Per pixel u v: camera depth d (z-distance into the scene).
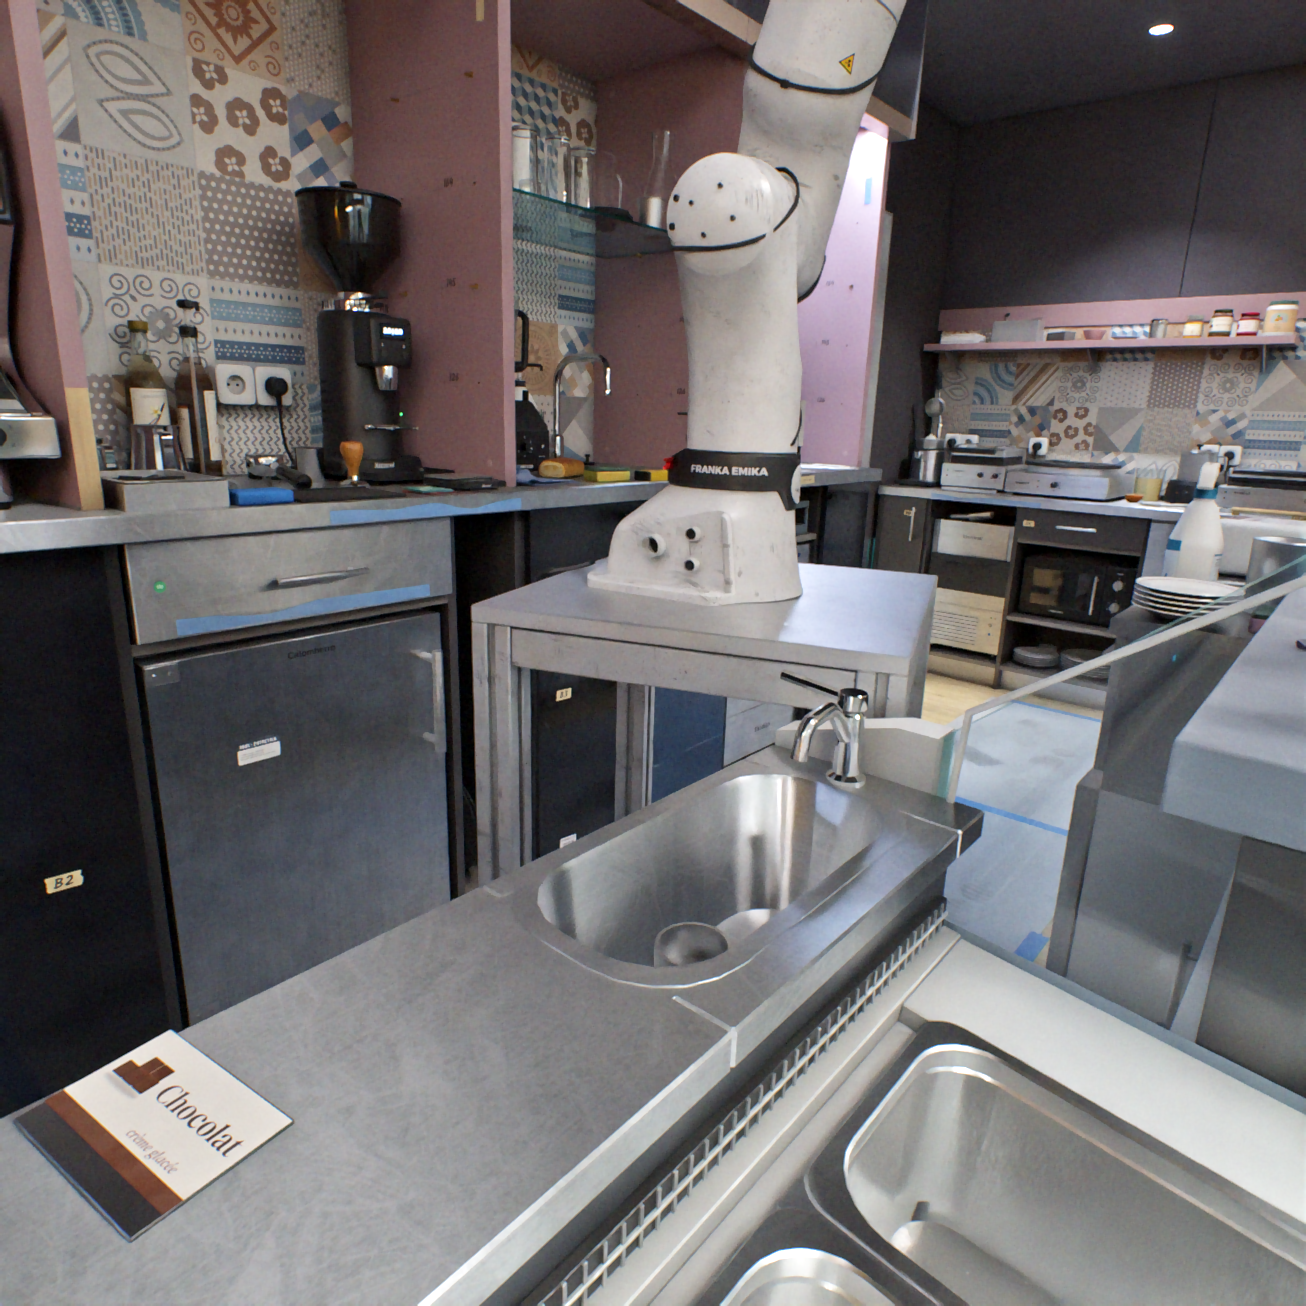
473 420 1.841
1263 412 3.617
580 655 0.758
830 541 2.825
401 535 1.588
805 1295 0.378
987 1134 0.502
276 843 1.548
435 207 1.796
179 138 1.679
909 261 4.047
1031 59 3.390
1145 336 3.841
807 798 0.606
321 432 2.013
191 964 1.471
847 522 2.889
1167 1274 0.447
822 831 0.602
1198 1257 0.437
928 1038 0.502
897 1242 0.507
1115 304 3.887
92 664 1.239
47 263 1.150
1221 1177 0.433
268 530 1.367
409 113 1.796
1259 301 3.552
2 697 1.164
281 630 1.468
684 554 0.840
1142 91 3.676
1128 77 3.533
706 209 0.693
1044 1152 0.481
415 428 1.825
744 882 0.619
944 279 4.364
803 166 0.785
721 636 0.706
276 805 1.534
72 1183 0.279
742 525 0.813
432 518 1.633
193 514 1.276
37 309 1.203
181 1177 0.281
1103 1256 0.467
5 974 1.231
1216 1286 0.433
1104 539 3.616
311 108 1.856
